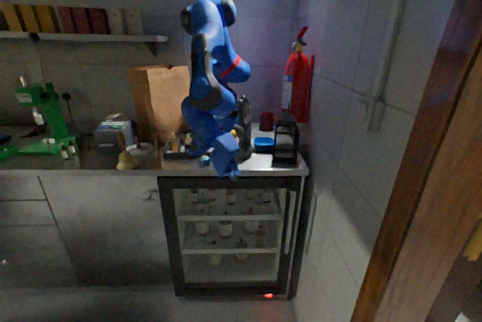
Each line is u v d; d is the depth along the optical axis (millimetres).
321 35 954
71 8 1148
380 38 566
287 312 1334
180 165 1007
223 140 699
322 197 946
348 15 726
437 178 422
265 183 1012
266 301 1390
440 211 453
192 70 724
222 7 888
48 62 1370
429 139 415
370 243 606
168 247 1144
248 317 1307
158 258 1226
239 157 1050
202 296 1347
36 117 1077
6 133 1317
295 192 964
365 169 632
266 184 1014
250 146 1061
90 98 1459
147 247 1193
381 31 563
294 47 1031
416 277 527
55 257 1204
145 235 1161
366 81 627
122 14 1155
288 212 1012
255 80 1443
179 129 1338
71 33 1174
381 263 549
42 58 1361
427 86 420
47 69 1385
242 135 990
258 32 1337
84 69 1390
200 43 741
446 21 393
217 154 779
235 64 1153
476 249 879
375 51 587
